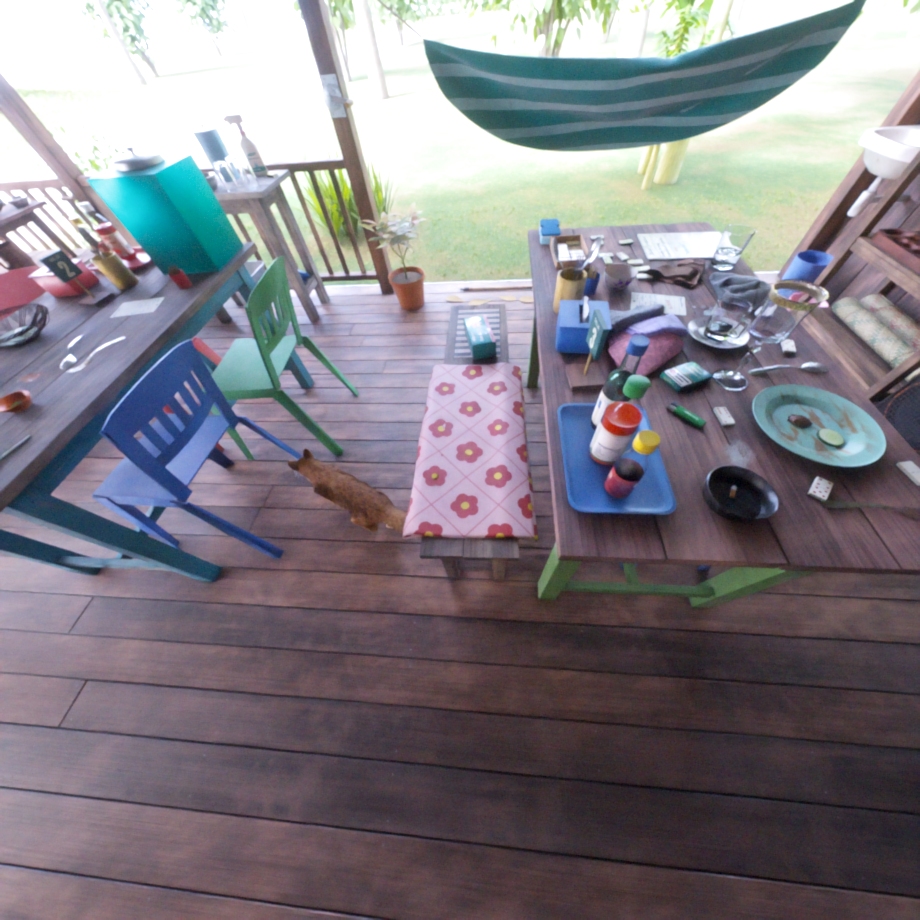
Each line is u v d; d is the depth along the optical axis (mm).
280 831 897
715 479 612
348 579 1284
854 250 1582
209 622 1224
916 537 533
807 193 3159
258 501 1520
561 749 958
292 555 1357
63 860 891
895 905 764
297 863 861
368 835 882
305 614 1219
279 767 974
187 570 1193
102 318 1121
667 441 675
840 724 951
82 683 1134
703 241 1157
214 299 1294
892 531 541
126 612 1265
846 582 1167
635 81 1545
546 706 1018
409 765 959
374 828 889
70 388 905
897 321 1624
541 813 886
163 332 1047
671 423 701
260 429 1317
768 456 638
